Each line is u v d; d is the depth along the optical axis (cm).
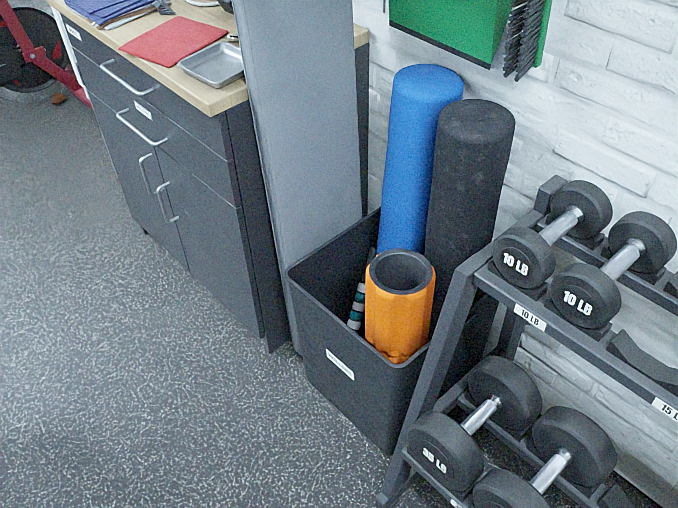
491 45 116.7
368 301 137.5
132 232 232.5
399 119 131.1
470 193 124.2
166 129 155.6
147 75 147.1
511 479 116.7
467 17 117.1
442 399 147.8
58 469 168.1
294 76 132.9
